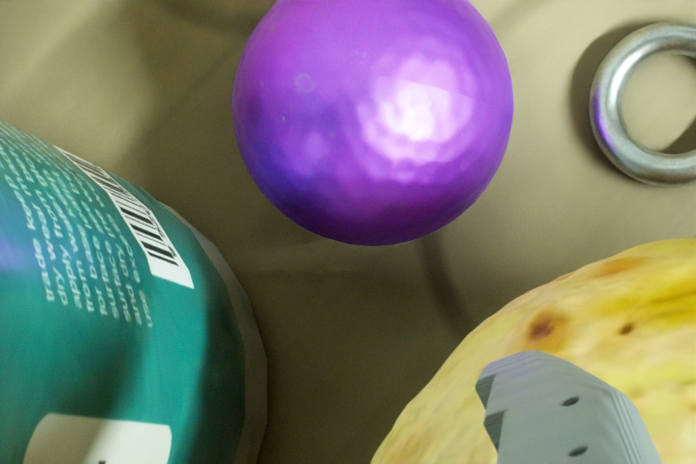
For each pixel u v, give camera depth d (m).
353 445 0.305
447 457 0.223
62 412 0.216
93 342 0.225
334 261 0.310
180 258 0.274
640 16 0.305
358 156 0.271
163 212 0.288
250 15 0.319
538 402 0.170
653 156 0.296
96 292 0.229
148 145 0.319
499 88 0.280
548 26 0.308
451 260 0.306
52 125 0.324
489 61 0.278
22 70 0.326
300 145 0.273
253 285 0.312
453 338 0.304
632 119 0.303
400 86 0.269
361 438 0.305
